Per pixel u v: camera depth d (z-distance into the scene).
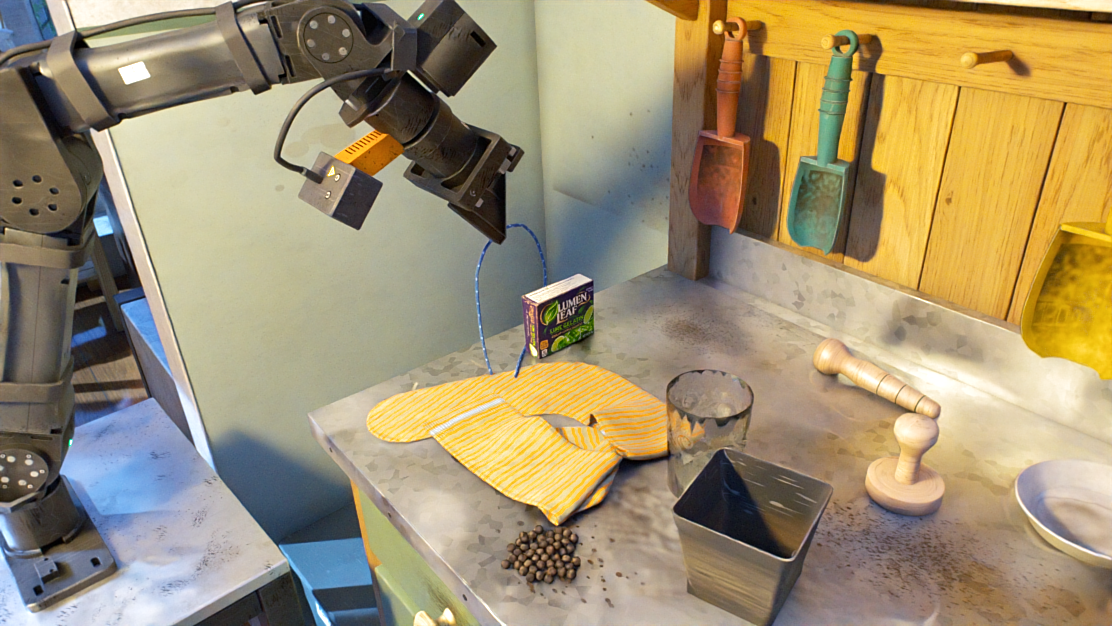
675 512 0.571
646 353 0.917
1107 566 0.613
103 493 0.860
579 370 0.887
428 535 0.679
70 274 0.671
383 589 0.891
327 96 1.105
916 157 0.815
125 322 1.570
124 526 0.814
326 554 1.264
